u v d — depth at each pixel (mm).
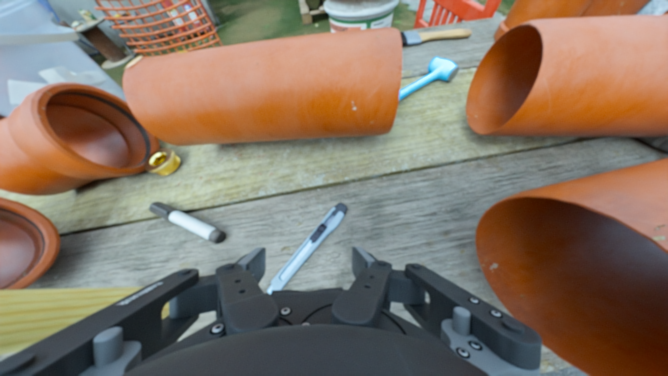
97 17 2440
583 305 122
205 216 233
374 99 162
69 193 282
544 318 120
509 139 244
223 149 292
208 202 243
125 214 248
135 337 51
